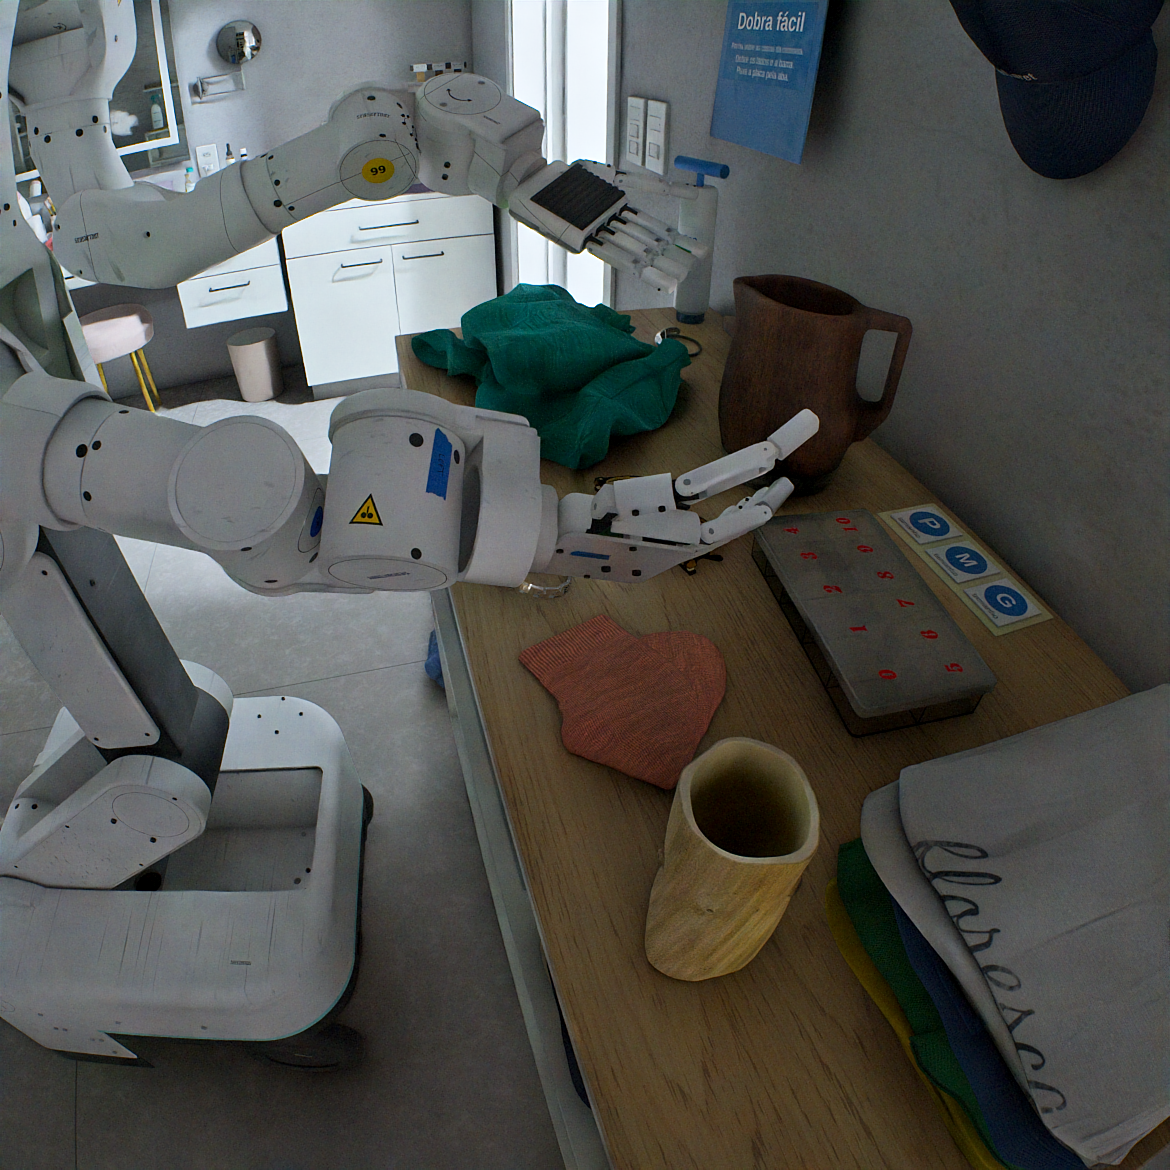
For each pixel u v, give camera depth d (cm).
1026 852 29.3
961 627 53.5
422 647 176.5
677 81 102.1
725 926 29.5
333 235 237.2
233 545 35.7
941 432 67.1
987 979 25.0
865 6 59.4
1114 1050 21.9
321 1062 98.5
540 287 88.9
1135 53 33.1
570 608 55.3
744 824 33.8
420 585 42.1
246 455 37.0
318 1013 87.3
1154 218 39.0
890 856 30.9
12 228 47.1
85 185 57.6
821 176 75.4
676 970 33.4
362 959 117.4
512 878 81.6
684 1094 29.6
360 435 38.2
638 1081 30.2
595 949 35.4
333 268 244.6
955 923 27.3
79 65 51.6
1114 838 29.2
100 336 233.1
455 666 107.3
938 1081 26.6
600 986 33.9
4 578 52.2
